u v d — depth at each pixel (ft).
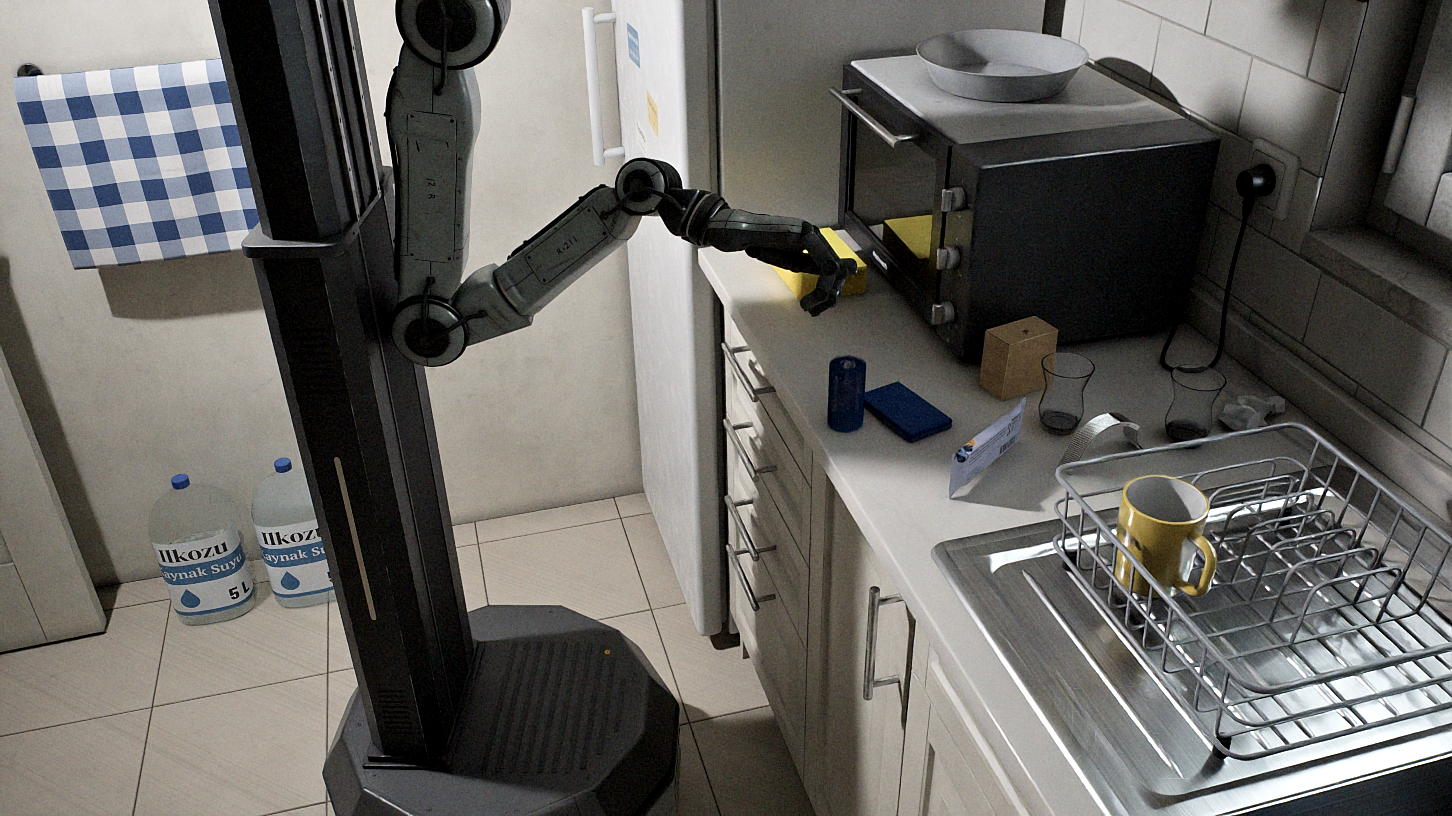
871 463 4.577
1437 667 3.616
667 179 4.735
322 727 7.395
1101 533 4.089
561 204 8.038
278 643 8.046
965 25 6.111
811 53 5.966
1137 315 5.266
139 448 8.114
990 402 4.937
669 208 4.745
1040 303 5.087
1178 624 3.802
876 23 5.977
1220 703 3.208
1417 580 3.939
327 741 7.305
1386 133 4.624
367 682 5.744
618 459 9.228
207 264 7.598
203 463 8.300
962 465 4.320
